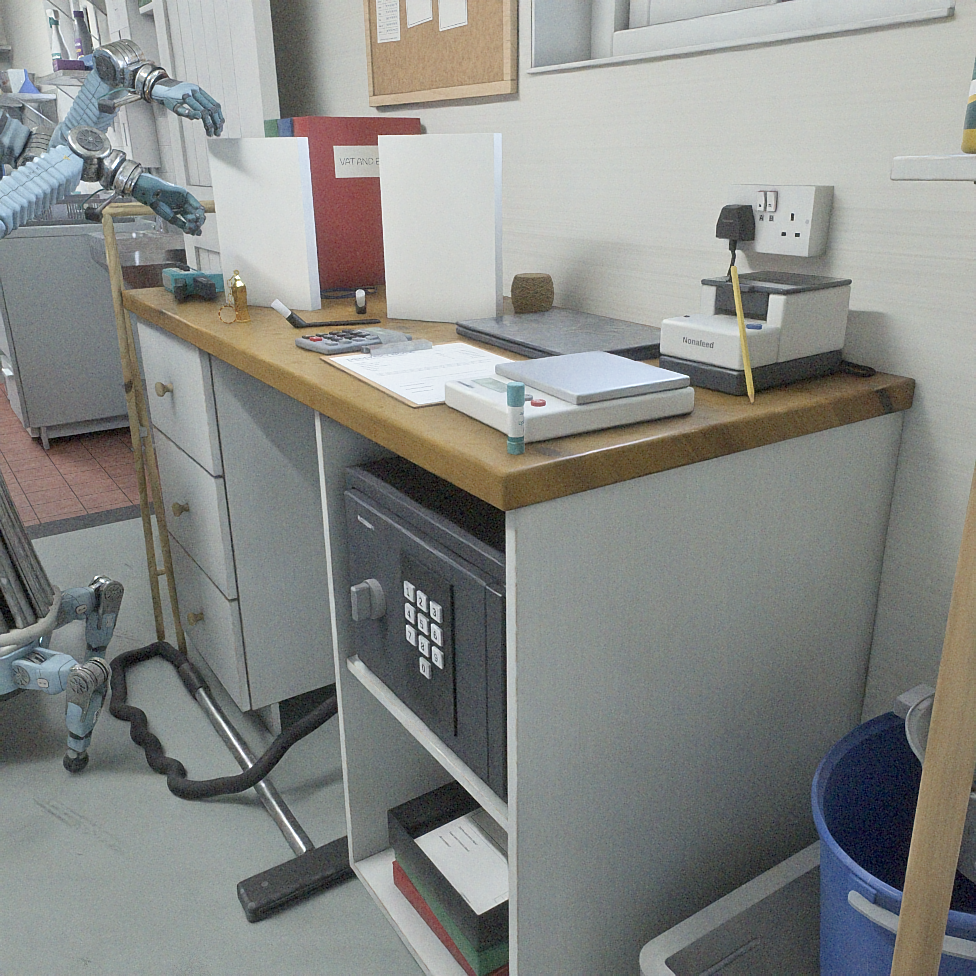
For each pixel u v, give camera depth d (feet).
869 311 3.913
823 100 3.905
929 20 3.484
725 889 4.123
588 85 5.083
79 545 9.739
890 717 3.374
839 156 3.892
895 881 3.584
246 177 5.539
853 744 3.260
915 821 1.662
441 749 3.795
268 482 5.928
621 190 5.023
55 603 6.278
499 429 3.128
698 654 3.552
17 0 17.943
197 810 5.791
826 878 2.934
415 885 4.538
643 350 4.183
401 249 5.152
